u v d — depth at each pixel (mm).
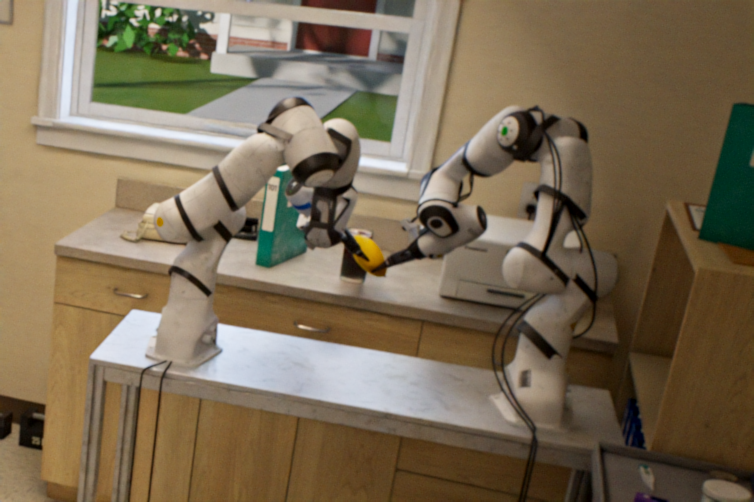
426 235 3172
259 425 3580
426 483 3455
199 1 3943
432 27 3615
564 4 3482
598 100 3527
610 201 3599
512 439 2642
